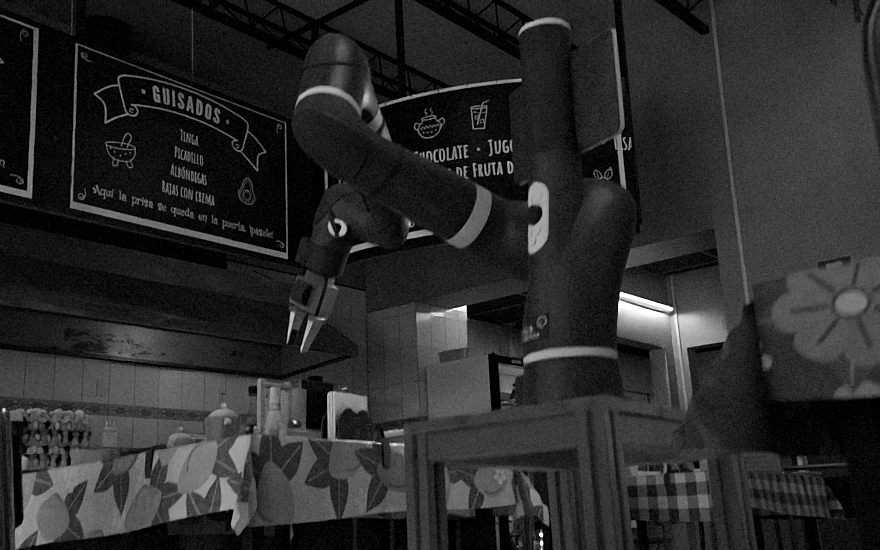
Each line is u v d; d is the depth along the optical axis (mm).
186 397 7695
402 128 6458
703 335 8938
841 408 890
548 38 1589
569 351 1434
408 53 8200
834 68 6966
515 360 8703
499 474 2378
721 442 855
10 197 5142
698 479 3405
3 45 5296
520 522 3786
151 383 7490
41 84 5408
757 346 900
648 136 7784
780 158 7088
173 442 2163
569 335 1439
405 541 5955
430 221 1649
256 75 8459
